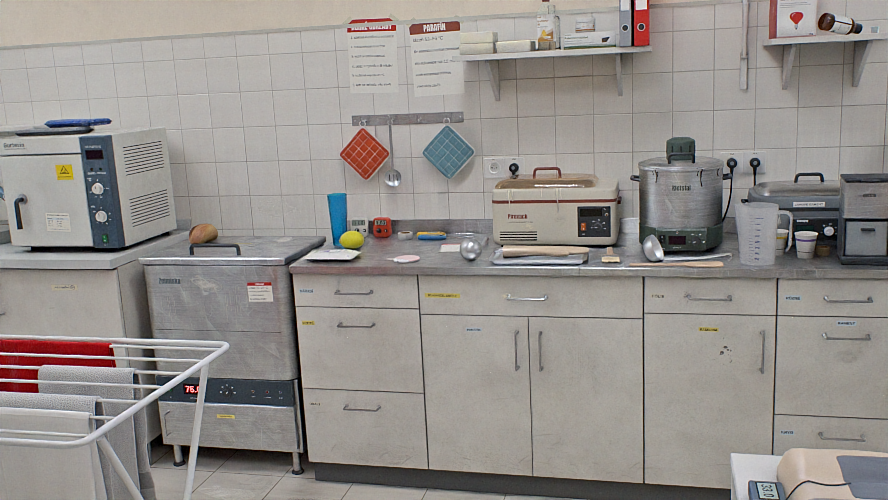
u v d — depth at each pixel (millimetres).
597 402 3008
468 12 3424
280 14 3609
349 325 3172
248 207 3829
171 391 3473
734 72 3237
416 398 3169
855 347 2765
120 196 3437
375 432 3238
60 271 3425
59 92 3933
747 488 1700
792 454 1695
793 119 3223
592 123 3399
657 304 2887
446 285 3050
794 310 2786
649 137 3359
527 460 3116
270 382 3361
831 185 3011
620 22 3021
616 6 3287
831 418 2829
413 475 3286
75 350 2074
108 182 3379
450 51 3471
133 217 3522
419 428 3192
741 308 2824
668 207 2997
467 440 3156
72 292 3433
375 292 3120
